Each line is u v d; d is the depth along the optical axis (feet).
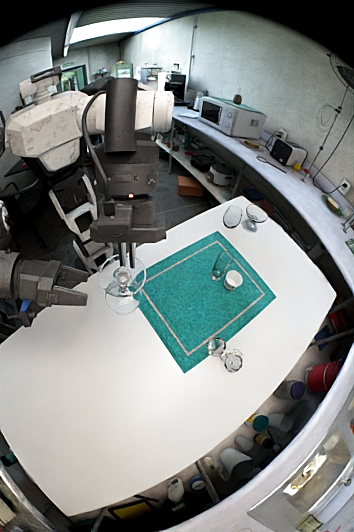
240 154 3.280
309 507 0.818
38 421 1.611
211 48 1.987
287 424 2.936
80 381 1.842
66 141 1.257
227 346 2.038
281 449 2.711
